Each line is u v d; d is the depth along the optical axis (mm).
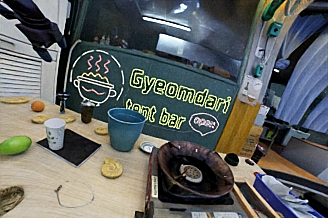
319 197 1147
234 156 653
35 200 233
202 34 2818
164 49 3278
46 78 801
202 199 285
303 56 1307
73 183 294
